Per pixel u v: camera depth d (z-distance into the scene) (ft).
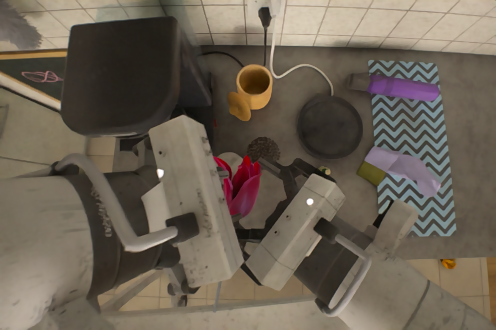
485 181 2.038
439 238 1.958
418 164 2.015
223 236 0.393
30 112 3.514
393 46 2.211
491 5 1.645
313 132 2.059
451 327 0.475
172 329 1.970
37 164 3.662
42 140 3.750
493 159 2.072
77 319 0.336
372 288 0.558
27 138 3.475
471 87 2.190
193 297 4.632
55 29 1.987
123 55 1.058
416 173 2.014
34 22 1.887
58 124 4.076
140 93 1.026
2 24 1.465
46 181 0.370
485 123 2.130
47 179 0.379
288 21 1.930
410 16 1.819
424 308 0.509
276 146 1.902
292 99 2.165
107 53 1.060
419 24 1.901
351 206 2.005
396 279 0.557
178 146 0.409
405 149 2.076
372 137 2.106
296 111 2.146
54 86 3.087
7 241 0.276
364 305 0.554
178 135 0.411
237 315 1.990
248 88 2.143
